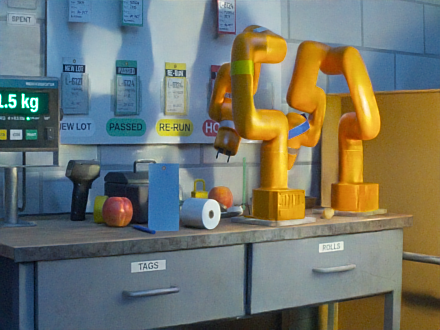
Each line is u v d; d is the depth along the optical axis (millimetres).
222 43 2954
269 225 2315
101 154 2737
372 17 3368
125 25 2708
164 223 2215
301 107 2570
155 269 2093
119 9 2741
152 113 2812
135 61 2767
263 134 2355
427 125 2803
